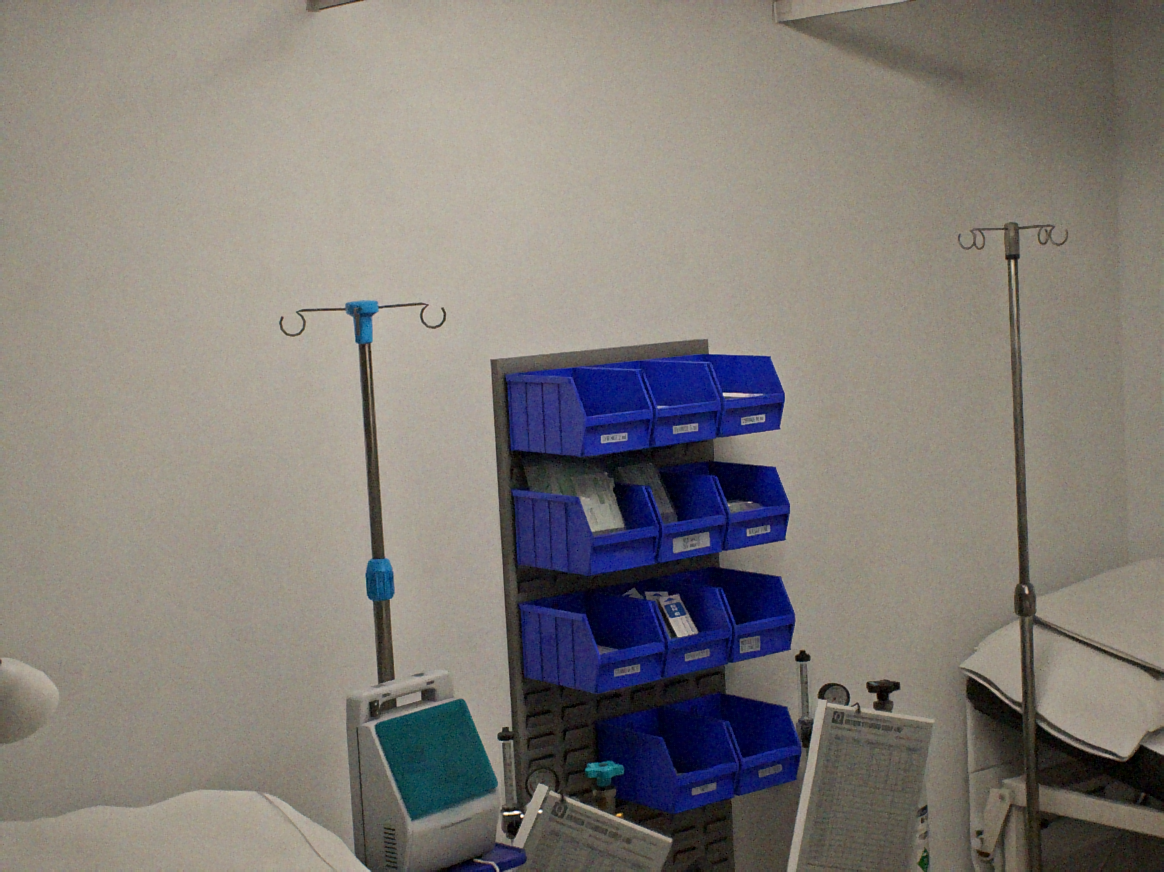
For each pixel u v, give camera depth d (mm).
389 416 3378
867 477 4060
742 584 3722
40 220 3000
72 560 3050
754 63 3838
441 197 3424
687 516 3594
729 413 3534
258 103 3210
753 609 3706
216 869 2566
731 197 3815
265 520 3245
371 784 2963
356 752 2976
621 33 3643
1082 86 4414
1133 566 4356
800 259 3928
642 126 3680
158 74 3105
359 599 3356
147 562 3124
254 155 3209
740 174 3827
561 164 3573
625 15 3647
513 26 3501
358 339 3020
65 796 3057
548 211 3560
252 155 3207
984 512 4273
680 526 3461
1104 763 3935
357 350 3336
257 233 3217
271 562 3254
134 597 3113
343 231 3312
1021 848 4159
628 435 3400
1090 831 4362
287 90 3240
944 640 4213
